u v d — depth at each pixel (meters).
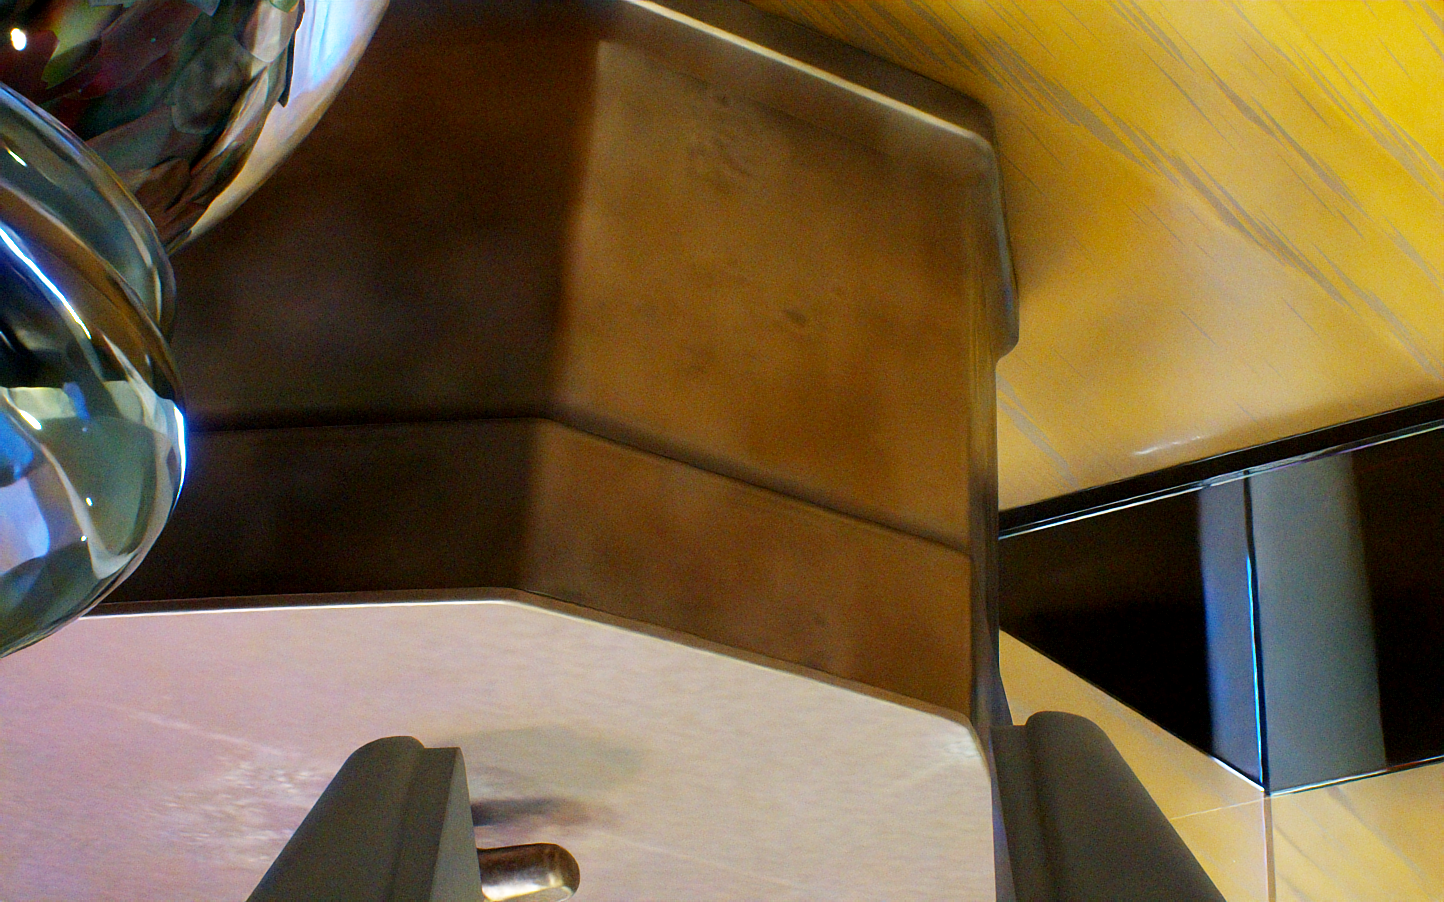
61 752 0.237
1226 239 0.282
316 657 0.222
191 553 0.220
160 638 0.220
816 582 0.229
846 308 0.246
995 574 0.270
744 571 0.226
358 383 0.228
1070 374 0.303
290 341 0.230
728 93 0.250
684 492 0.227
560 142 0.239
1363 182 0.274
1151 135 0.269
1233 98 0.264
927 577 0.235
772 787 0.239
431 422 0.224
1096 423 0.310
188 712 0.230
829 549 0.231
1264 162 0.272
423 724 0.231
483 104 0.242
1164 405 0.307
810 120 0.254
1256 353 0.299
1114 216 0.280
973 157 0.263
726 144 0.247
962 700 0.231
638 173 0.240
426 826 0.099
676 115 0.246
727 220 0.243
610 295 0.233
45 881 0.260
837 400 0.241
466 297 0.231
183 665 0.223
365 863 0.096
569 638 0.218
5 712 0.231
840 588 0.230
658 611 0.220
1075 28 0.256
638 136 0.242
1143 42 0.258
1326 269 0.286
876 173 0.256
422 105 0.243
